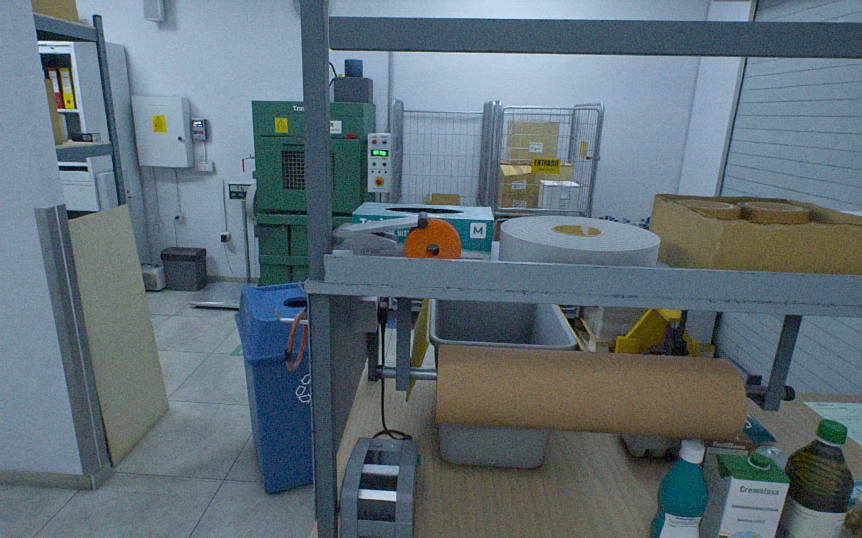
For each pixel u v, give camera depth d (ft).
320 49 2.143
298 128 12.347
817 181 8.529
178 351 11.518
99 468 7.367
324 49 2.150
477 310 4.535
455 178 14.627
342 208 12.705
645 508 3.300
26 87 5.824
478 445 3.592
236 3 13.743
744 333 10.360
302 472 7.369
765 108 9.994
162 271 15.207
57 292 6.470
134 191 14.937
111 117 7.836
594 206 14.575
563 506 3.302
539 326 4.264
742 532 2.791
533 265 2.304
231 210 15.353
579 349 3.307
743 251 2.336
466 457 3.638
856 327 7.610
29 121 5.890
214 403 9.526
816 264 2.335
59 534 6.534
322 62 2.157
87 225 7.334
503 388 2.748
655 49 2.070
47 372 6.817
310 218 2.349
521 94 13.879
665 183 14.265
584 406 2.717
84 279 7.239
